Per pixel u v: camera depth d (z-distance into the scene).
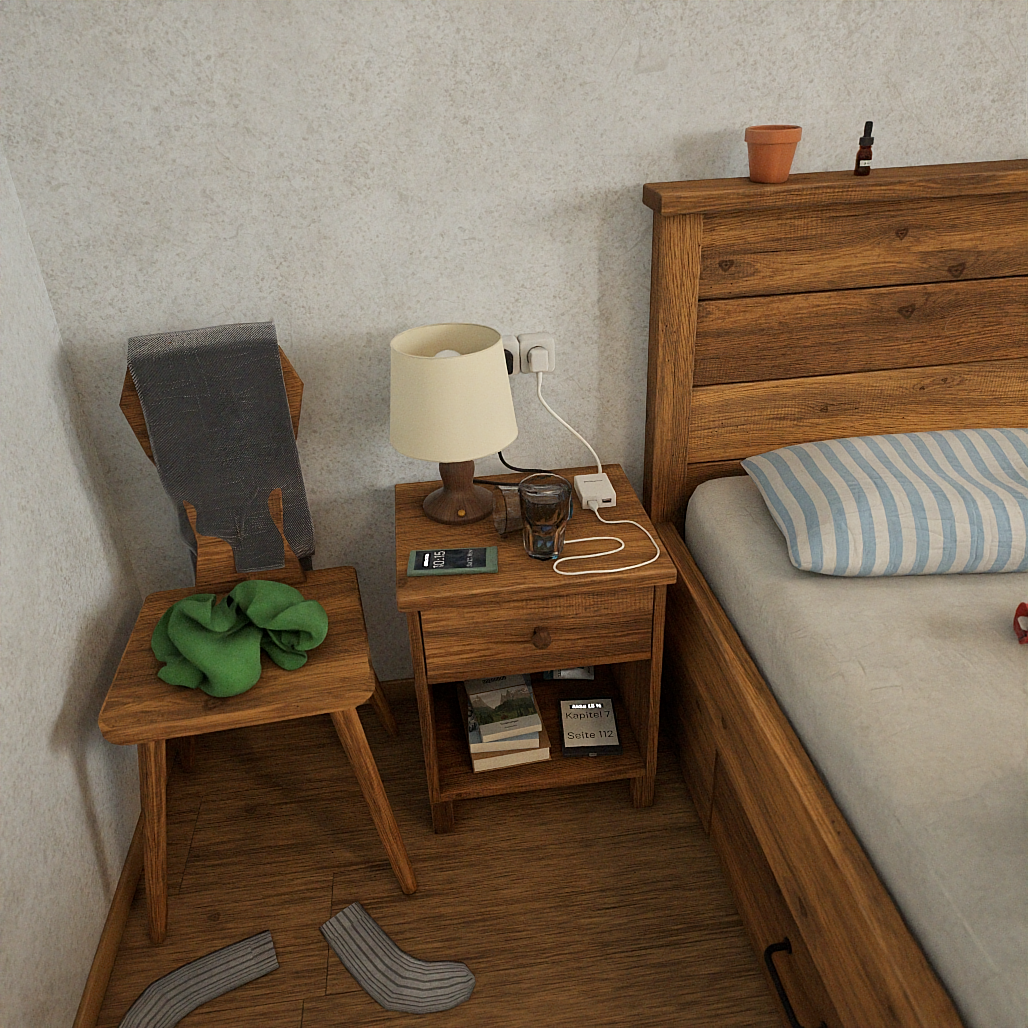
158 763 1.347
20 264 1.366
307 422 1.626
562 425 1.696
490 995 1.358
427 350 1.529
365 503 1.724
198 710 1.295
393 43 1.341
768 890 1.274
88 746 1.442
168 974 1.406
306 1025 1.329
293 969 1.410
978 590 1.305
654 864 1.557
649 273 1.569
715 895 1.497
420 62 1.359
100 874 1.439
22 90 1.310
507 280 1.543
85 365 1.522
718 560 1.495
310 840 1.635
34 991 1.191
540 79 1.392
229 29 1.305
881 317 1.593
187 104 1.347
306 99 1.364
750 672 1.322
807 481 1.405
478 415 1.401
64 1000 1.273
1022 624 1.183
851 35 1.418
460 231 1.492
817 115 1.473
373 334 1.560
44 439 1.390
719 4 1.372
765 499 1.469
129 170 1.381
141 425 1.437
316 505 1.713
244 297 1.500
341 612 1.500
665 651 1.750
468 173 1.448
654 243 1.507
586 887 1.521
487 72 1.377
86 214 1.405
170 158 1.380
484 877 1.548
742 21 1.388
